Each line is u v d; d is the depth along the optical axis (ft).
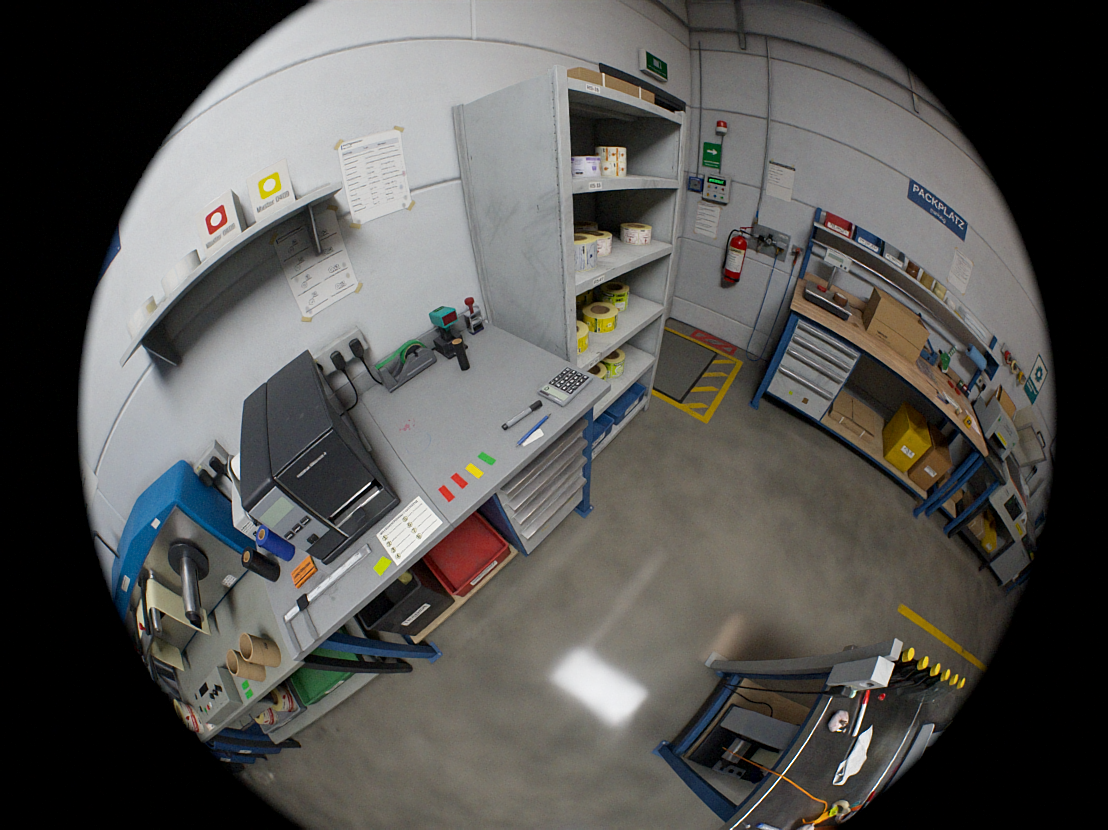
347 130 1.359
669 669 3.235
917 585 2.682
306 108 0.844
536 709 2.921
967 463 2.190
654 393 7.103
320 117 1.039
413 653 2.851
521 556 4.639
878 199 2.818
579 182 2.107
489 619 3.905
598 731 2.642
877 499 4.466
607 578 4.336
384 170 1.951
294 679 1.987
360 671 2.159
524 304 3.446
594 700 3.007
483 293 3.809
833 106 1.952
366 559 1.796
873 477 4.875
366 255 2.383
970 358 2.128
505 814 1.447
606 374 5.203
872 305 3.840
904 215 2.460
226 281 1.252
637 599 4.064
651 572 4.346
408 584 3.714
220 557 1.370
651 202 3.732
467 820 1.225
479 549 4.156
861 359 5.480
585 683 3.204
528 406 2.811
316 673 2.292
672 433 6.258
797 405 5.716
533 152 1.966
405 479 2.294
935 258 2.285
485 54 1.559
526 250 2.850
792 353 5.102
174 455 1.139
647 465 5.753
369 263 2.459
